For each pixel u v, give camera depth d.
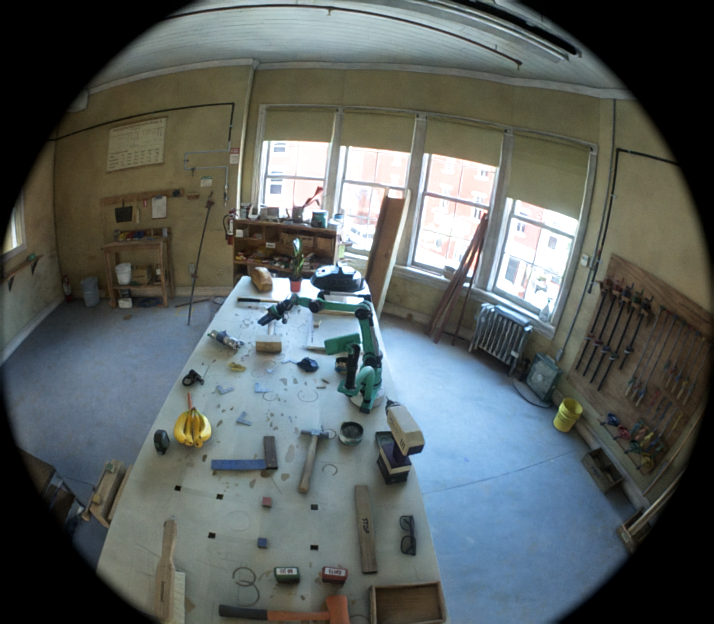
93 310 3.363
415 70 2.838
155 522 0.693
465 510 1.750
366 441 1.165
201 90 2.815
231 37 1.997
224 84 2.854
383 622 0.543
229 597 0.552
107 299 3.692
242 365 1.485
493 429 2.460
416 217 3.642
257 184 3.785
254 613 0.509
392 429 0.959
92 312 3.314
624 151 1.651
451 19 0.917
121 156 2.916
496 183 3.031
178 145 3.101
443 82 2.796
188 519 0.743
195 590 0.540
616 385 2.031
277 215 3.403
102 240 3.367
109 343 2.808
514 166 2.788
